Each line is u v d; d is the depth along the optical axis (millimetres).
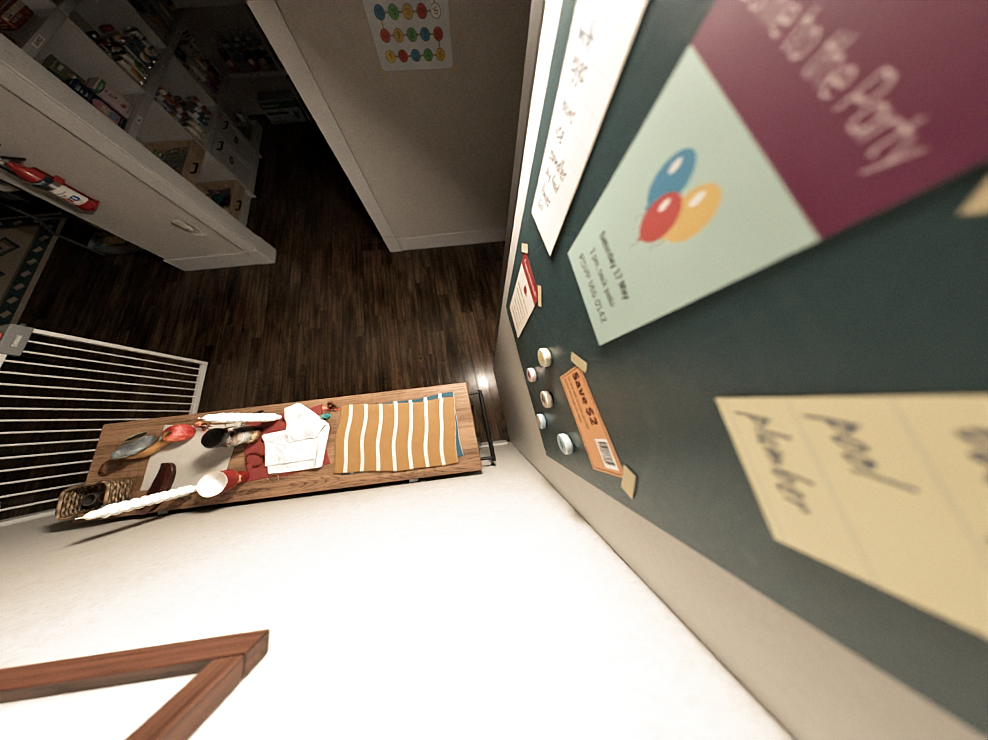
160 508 721
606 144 160
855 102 65
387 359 1760
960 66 51
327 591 284
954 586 64
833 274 75
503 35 983
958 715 68
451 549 343
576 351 271
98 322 1871
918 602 71
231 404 1653
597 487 290
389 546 373
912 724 81
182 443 783
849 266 72
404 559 332
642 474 195
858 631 86
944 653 69
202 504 725
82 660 205
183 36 2123
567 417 346
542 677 165
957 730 73
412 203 1679
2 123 1059
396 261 2060
